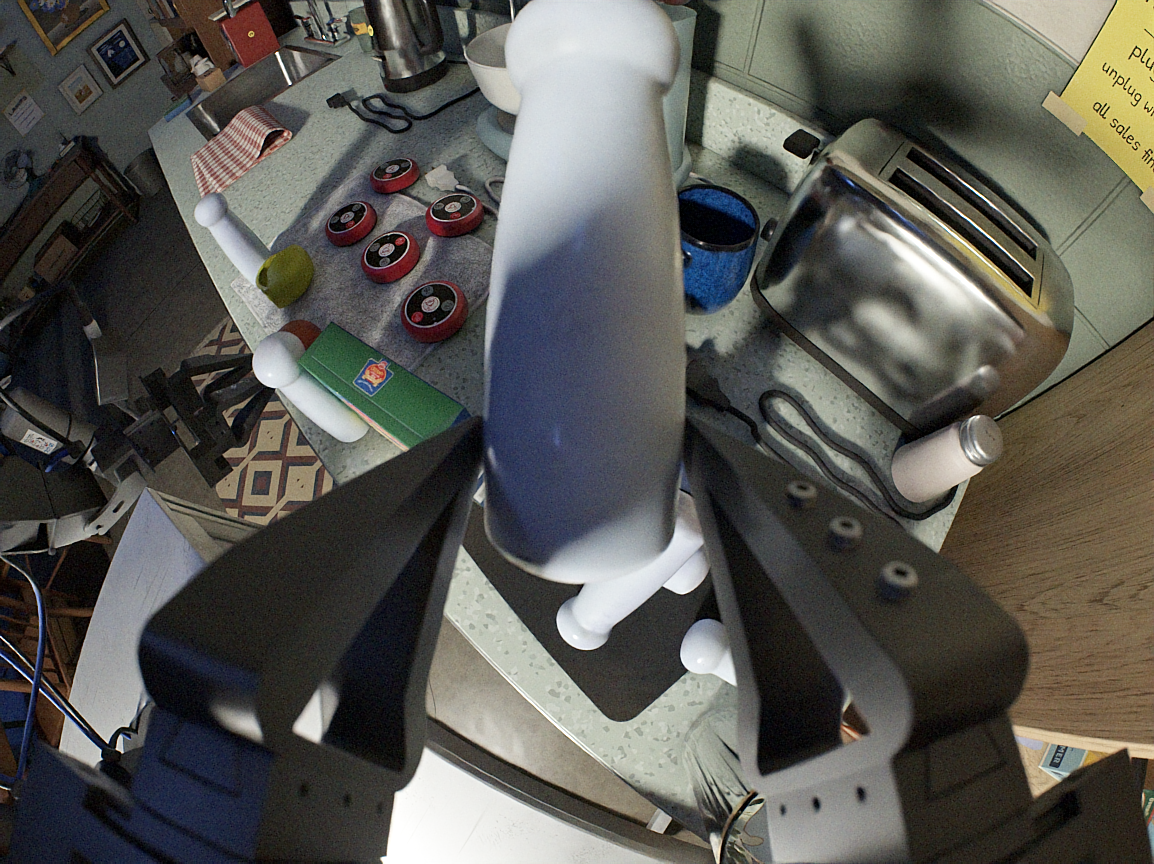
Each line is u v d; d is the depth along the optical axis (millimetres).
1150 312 203
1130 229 185
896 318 284
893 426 371
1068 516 241
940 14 207
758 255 448
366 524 56
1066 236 253
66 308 1811
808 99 383
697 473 93
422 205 489
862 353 335
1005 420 439
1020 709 175
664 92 83
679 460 92
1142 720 79
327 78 693
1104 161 173
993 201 243
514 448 83
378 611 71
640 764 280
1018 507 322
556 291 75
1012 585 268
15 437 821
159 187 2136
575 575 84
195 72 1031
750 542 67
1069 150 199
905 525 336
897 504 338
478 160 524
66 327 1735
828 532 53
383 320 427
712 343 408
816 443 368
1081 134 178
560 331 76
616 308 76
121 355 205
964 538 389
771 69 384
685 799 267
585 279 74
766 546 61
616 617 275
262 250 425
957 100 260
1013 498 339
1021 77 192
